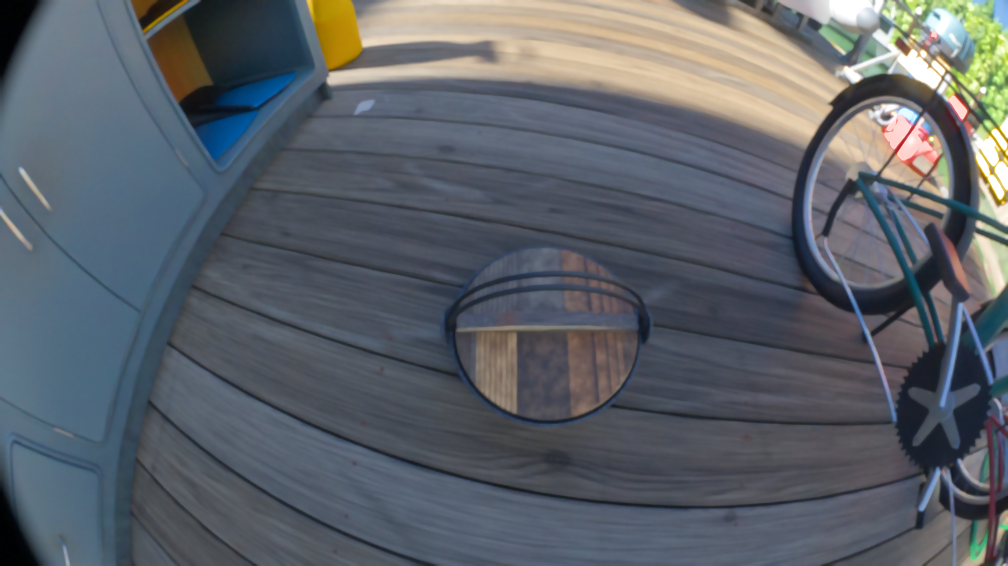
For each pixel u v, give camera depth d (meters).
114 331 0.288
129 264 0.319
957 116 0.187
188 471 0.352
